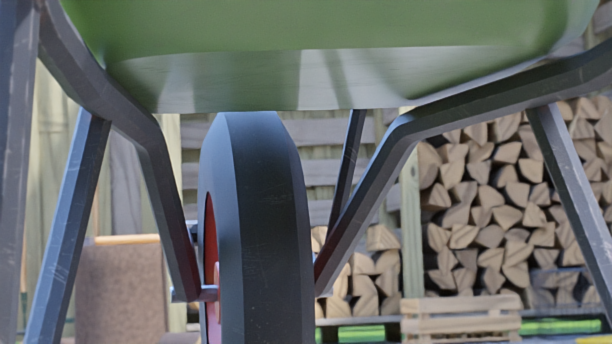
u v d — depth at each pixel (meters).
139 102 1.436
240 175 1.663
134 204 7.181
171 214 1.621
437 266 6.802
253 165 1.669
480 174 6.826
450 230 6.826
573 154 1.284
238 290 1.628
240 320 1.627
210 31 1.142
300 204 1.667
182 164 7.157
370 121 7.266
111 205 7.169
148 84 1.319
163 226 1.640
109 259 5.969
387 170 1.587
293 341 1.631
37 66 7.174
